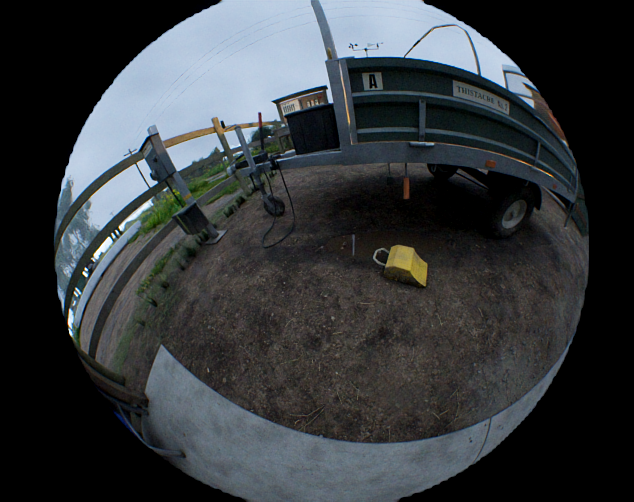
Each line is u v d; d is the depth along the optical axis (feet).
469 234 2.301
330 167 7.269
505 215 1.691
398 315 1.684
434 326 1.438
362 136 1.395
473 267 1.809
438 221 2.774
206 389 1.193
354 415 0.958
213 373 1.398
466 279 1.718
